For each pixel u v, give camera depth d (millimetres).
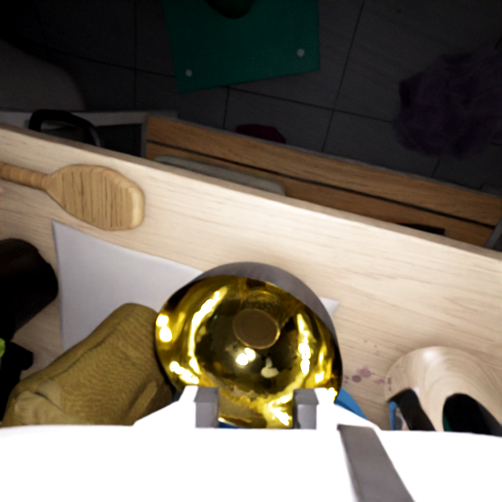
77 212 300
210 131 870
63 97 1051
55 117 365
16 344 443
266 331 274
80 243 333
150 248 314
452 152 879
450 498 73
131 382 271
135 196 278
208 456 83
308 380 277
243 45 927
